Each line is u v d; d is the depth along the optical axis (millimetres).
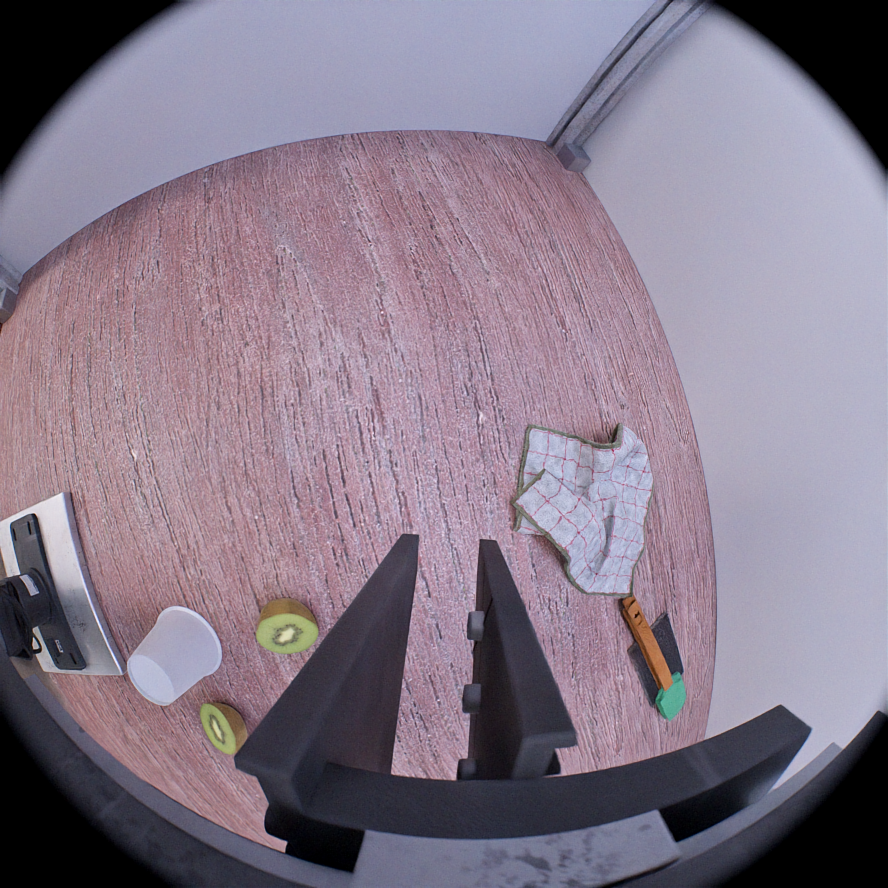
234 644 266
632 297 430
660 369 427
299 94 248
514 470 354
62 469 226
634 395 407
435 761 297
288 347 311
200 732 234
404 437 330
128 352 263
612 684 362
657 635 378
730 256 288
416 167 369
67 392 234
